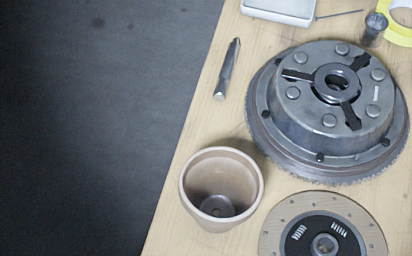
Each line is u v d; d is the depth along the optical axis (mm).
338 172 925
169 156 1950
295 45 1089
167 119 2024
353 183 943
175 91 2085
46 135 1973
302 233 886
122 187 1885
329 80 1004
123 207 1850
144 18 2254
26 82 2080
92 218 1827
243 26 1108
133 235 1803
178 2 2304
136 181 1898
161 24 2242
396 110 981
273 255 870
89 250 1774
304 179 938
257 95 986
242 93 1029
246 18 1119
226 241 888
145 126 2006
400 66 1074
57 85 2079
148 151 1956
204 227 867
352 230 895
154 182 1899
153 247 878
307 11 1130
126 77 2108
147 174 1912
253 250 882
